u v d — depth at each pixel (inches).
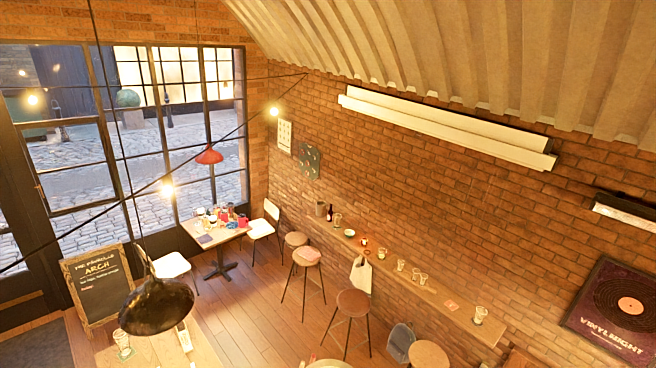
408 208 115.55
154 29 118.53
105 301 125.75
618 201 67.23
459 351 114.88
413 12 74.23
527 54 64.15
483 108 87.38
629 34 49.51
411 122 101.41
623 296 74.71
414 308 126.12
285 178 171.52
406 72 97.23
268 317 140.58
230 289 153.03
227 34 137.75
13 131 102.68
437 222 107.74
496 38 65.15
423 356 97.81
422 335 126.41
